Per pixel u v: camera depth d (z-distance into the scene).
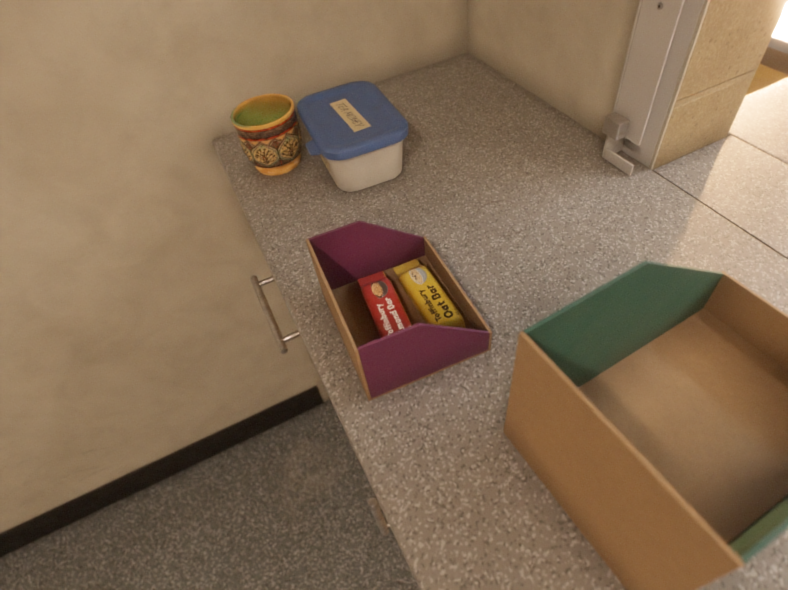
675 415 0.421
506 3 0.766
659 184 0.620
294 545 1.239
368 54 0.843
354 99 0.700
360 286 0.547
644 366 0.455
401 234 0.542
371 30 0.818
